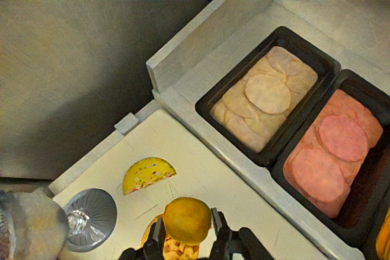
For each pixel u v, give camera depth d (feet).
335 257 0.849
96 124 1.218
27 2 0.548
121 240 0.836
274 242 0.885
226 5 0.953
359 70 1.276
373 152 1.166
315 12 1.328
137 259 0.493
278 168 0.962
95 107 1.096
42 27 0.620
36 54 0.662
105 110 1.189
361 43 1.266
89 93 0.984
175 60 0.941
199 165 0.990
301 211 0.903
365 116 1.285
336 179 1.078
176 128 1.057
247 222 0.908
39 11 0.585
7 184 0.992
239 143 0.995
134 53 1.036
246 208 0.931
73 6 0.647
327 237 0.870
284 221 0.923
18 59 0.630
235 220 0.906
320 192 1.044
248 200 0.946
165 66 0.907
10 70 0.634
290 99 1.259
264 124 1.185
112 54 0.923
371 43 1.227
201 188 0.948
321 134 1.178
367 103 1.287
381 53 1.227
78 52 0.778
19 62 0.639
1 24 0.538
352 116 1.267
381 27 1.137
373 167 1.082
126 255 0.490
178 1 1.020
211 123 1.024
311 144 1.164
